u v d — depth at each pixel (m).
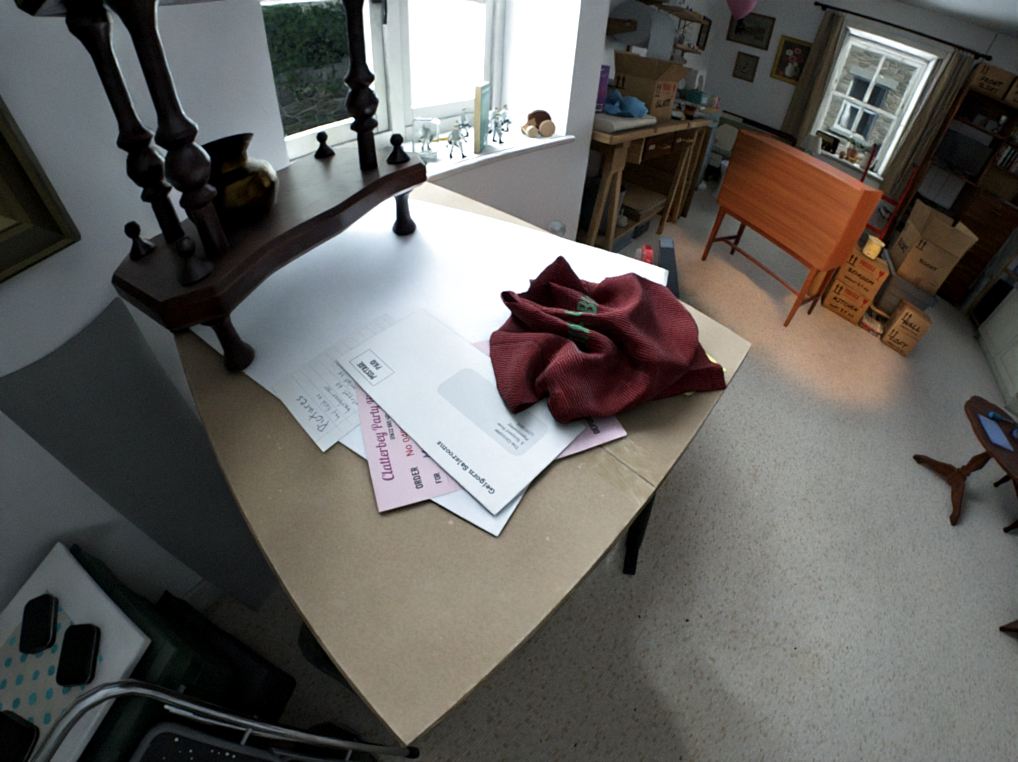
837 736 0.717
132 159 0.249
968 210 2.247
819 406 1.641
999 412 1.118
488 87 0.941
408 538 0.264
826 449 1.465
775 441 1.488
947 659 0.806
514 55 1.135
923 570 1.047
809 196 1.622
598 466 0.314
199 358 0.367
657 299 0.395
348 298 0.441
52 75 0.248
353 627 0.217
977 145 2.025
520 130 1.185
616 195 1.757
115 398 0.480
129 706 0.334
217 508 0.703
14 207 0.271
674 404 0.362
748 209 2.001
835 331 2.100
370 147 0.430
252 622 0.913
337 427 0.320
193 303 0.267
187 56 0.363
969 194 2.243
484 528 0.272
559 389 0.332
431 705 0.189
